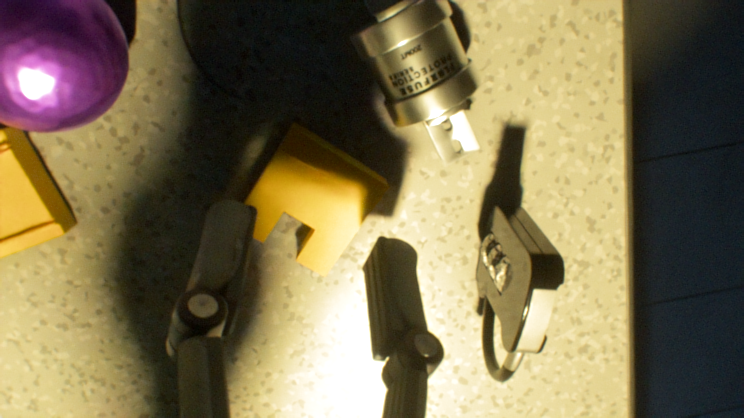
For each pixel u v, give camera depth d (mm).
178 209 191
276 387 218
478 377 224
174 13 171
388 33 151
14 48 132
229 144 185
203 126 183
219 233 151
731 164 1141
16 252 192
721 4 1033
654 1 1022
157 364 210
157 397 215
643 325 1254
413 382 139
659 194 1150
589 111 192
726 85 1085
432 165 193
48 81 137
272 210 184
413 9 149
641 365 1290
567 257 210
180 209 191
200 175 188
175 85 178
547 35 182
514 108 189
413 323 152
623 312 220
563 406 232
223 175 189
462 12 177
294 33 175
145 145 183
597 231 207
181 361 127
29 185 174
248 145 186
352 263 203
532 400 230
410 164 193
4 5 131
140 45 173
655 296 1231
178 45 174
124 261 196
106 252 194
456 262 206
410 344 146
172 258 197
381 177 189
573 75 187
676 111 1095
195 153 185
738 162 1141
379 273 165
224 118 182
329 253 191
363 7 175
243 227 155
